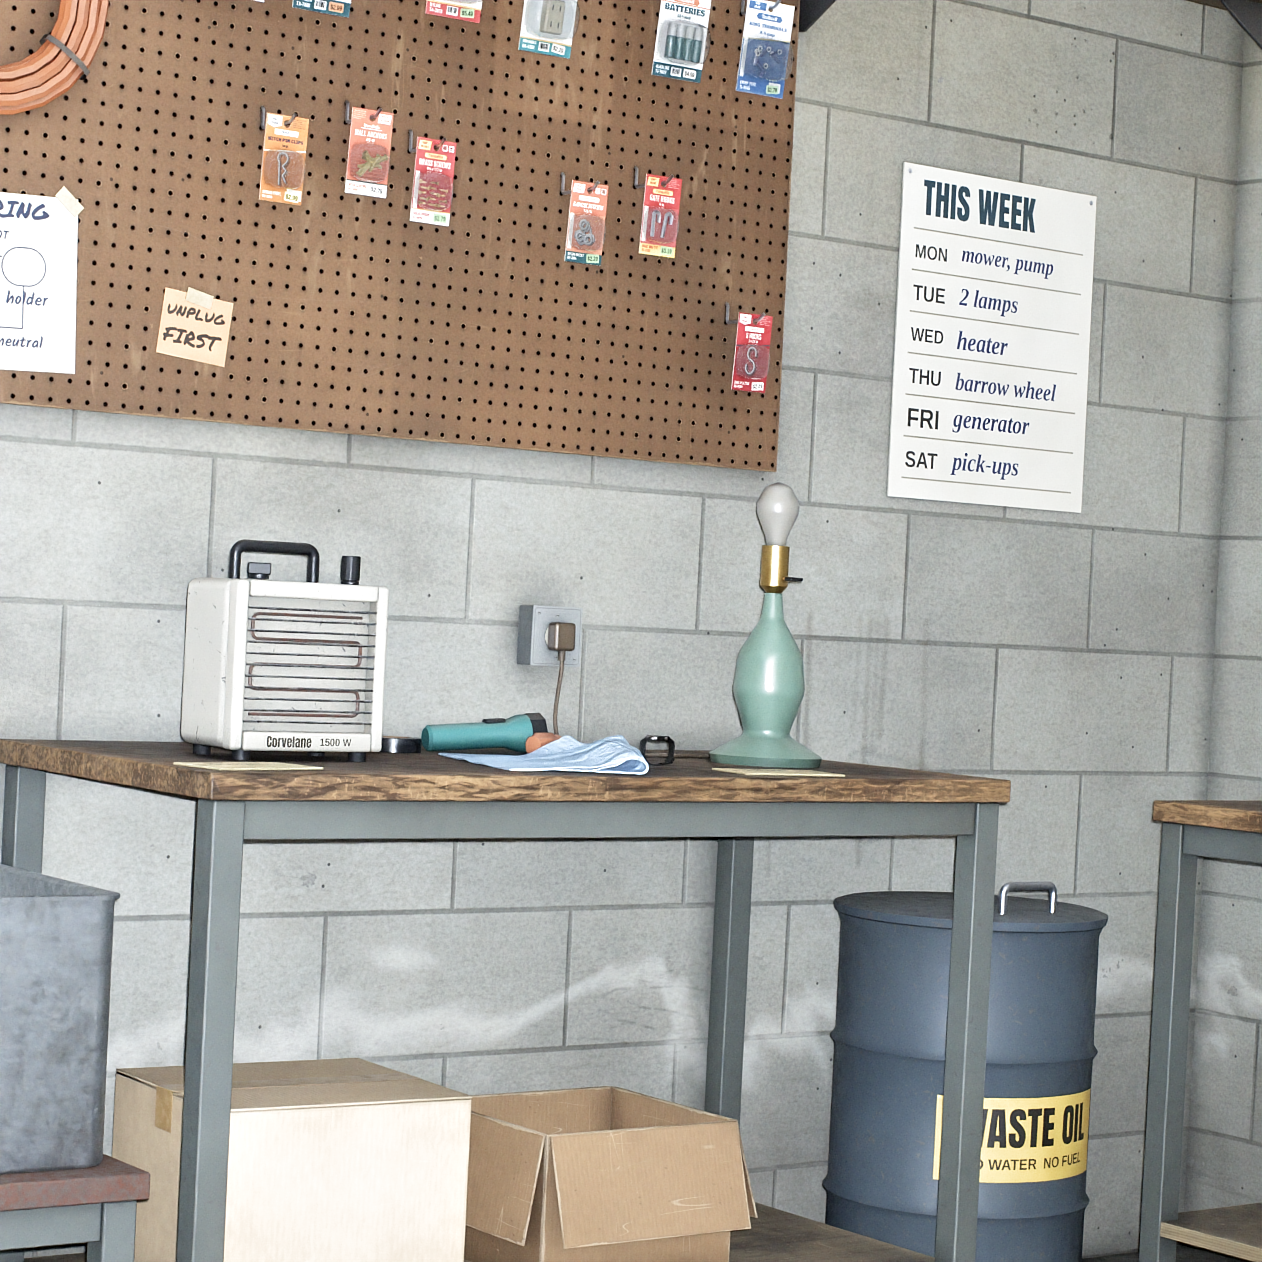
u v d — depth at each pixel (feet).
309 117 12.564
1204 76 15.987
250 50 12.381
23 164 11.782
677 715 13.962
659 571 13.869
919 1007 13.386
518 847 13.439
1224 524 16.157
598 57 13.461
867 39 14.531
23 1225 10.077
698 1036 14.104
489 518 13.282
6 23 11.715
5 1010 10.100
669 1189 12.082
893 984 13.465
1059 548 15.442
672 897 13.981
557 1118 12.947
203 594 11.377
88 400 11.990
